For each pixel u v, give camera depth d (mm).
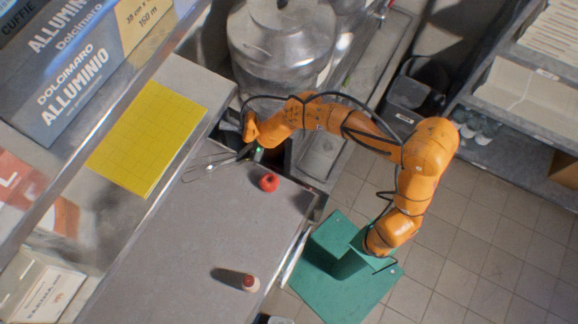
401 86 2305
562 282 2189
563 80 1533
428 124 790
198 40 1368
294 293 2183
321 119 911
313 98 867
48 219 834
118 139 983
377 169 2449
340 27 1613
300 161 1842
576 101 1766
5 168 528
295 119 942
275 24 1158
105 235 901
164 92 1032
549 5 1377
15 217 549
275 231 1424
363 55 2060
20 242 563
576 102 1764
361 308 2139
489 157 2301
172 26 670
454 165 2455
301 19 1164
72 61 546
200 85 1046
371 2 1559
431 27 2282
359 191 2400
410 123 2244
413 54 2534
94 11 564
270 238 1414
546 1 1429
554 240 2277
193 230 1427
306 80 1299
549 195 2212
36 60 533
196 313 1323
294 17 1163
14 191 562
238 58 1265
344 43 1630
